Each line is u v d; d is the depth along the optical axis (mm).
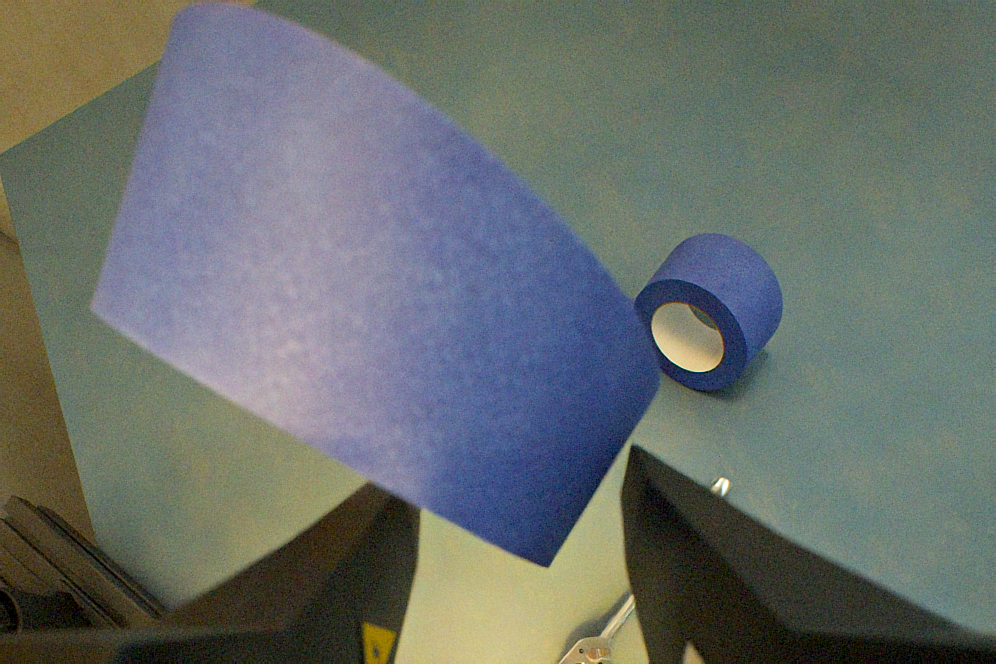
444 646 418
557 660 401
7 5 552
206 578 460
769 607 54
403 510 88
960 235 371
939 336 369
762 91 402
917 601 361
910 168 380
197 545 463
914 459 367
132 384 486
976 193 371
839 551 372
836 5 396
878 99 387
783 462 382
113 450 485
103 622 421
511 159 435
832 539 373
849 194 386
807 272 388
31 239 519
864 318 379
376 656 83
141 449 480
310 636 61
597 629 398
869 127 386
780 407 385
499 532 75
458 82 448
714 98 408
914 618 52
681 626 76
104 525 482
